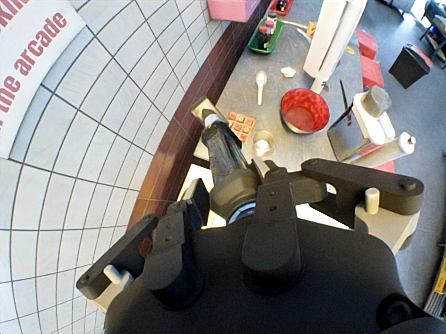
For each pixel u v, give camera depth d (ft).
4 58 0.191
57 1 0.261
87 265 0.855
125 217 1.232
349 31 0.956
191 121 1.871
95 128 0.762
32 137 0.425
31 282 0.393
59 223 0.628
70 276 0.692
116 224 1.134
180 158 1.918
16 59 0.240
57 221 0.615
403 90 4.197
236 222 0.202
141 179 1.328
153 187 1.547
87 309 0.817
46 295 0.471
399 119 3.971
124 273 0.186
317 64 1.467
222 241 0.172
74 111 0.603
